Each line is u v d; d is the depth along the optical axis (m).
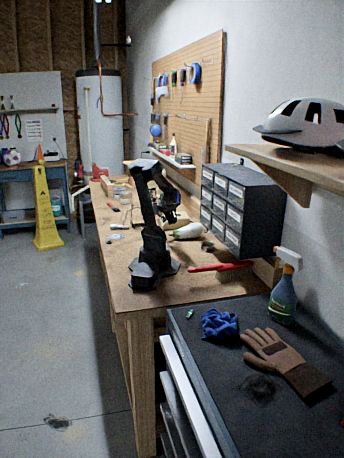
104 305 2.738
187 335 0.947
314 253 1.036
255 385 0.771
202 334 0.951
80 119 3.723
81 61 3.994
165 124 2.446
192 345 0.907
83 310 2.668
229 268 1.280
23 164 3.980
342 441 0.620
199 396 0.800
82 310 2.668
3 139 4.027
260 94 1.233
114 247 1.592
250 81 1.290
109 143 3.782
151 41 2.769
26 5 3.572
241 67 1.344
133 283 1.241
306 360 0.845
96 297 2.848
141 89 3.375
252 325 0.987
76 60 3.975
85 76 3.472
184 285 1.270
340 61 0.819
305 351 0.877
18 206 4.400
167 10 2.230
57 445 1.571
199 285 1.270
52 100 4.002
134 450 1.562
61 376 2.009
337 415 0.680
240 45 1.324
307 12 0.904
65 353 2.202
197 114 1.838
